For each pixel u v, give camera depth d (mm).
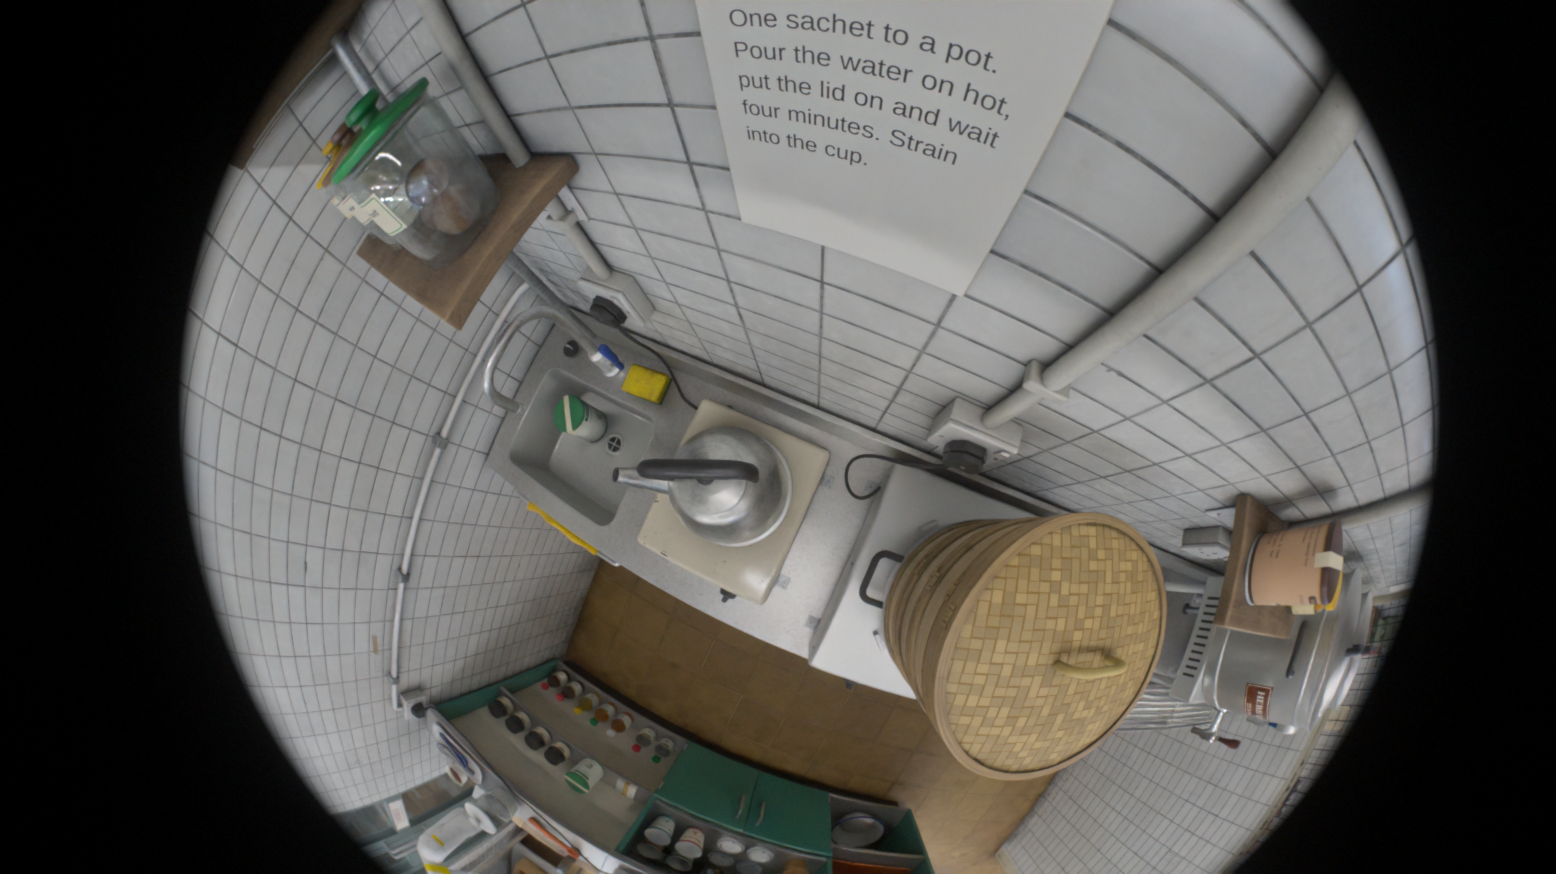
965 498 579
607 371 747
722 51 131
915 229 208
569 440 891
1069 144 114
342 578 300
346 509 330
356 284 285
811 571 649
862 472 699
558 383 822
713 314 463
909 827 886
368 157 91
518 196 229
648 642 1347
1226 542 318
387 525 439
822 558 656
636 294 466
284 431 180
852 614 532
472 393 633
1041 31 74
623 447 883
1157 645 227
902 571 469
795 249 280
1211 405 188
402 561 474
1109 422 290
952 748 217
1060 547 262
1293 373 107
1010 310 236
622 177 260
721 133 191
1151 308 145
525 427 753
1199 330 149
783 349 478
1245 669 228
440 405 551
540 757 676
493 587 815
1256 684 186
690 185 247
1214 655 319
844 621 529
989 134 130
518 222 227
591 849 389
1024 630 237
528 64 146
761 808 809
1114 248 148
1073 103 96
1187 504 338
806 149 182
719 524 485
